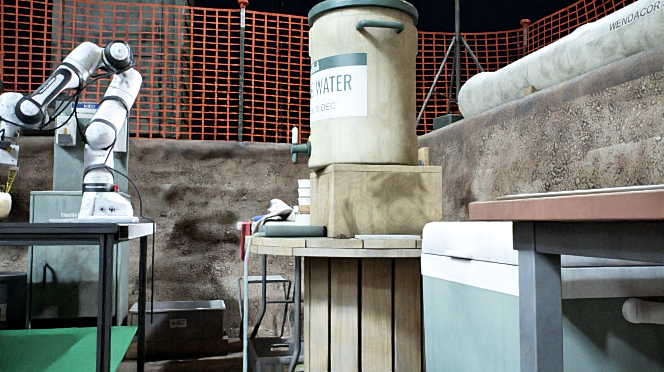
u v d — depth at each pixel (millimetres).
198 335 3401
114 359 2289
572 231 525
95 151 2445
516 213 544
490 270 782
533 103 2741
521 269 601
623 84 2184
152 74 5067
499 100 3733
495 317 771
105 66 2473
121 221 2305
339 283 1580
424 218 1624
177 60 5406
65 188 3624
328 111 1657
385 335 1547
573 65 2985
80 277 3218
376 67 1631
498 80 3690
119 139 3586
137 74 2489
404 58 1676
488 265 787
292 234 1602
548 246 560
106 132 2338
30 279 3166
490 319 784
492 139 3102
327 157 1643
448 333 913
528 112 2779
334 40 1652
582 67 2938
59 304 3187
